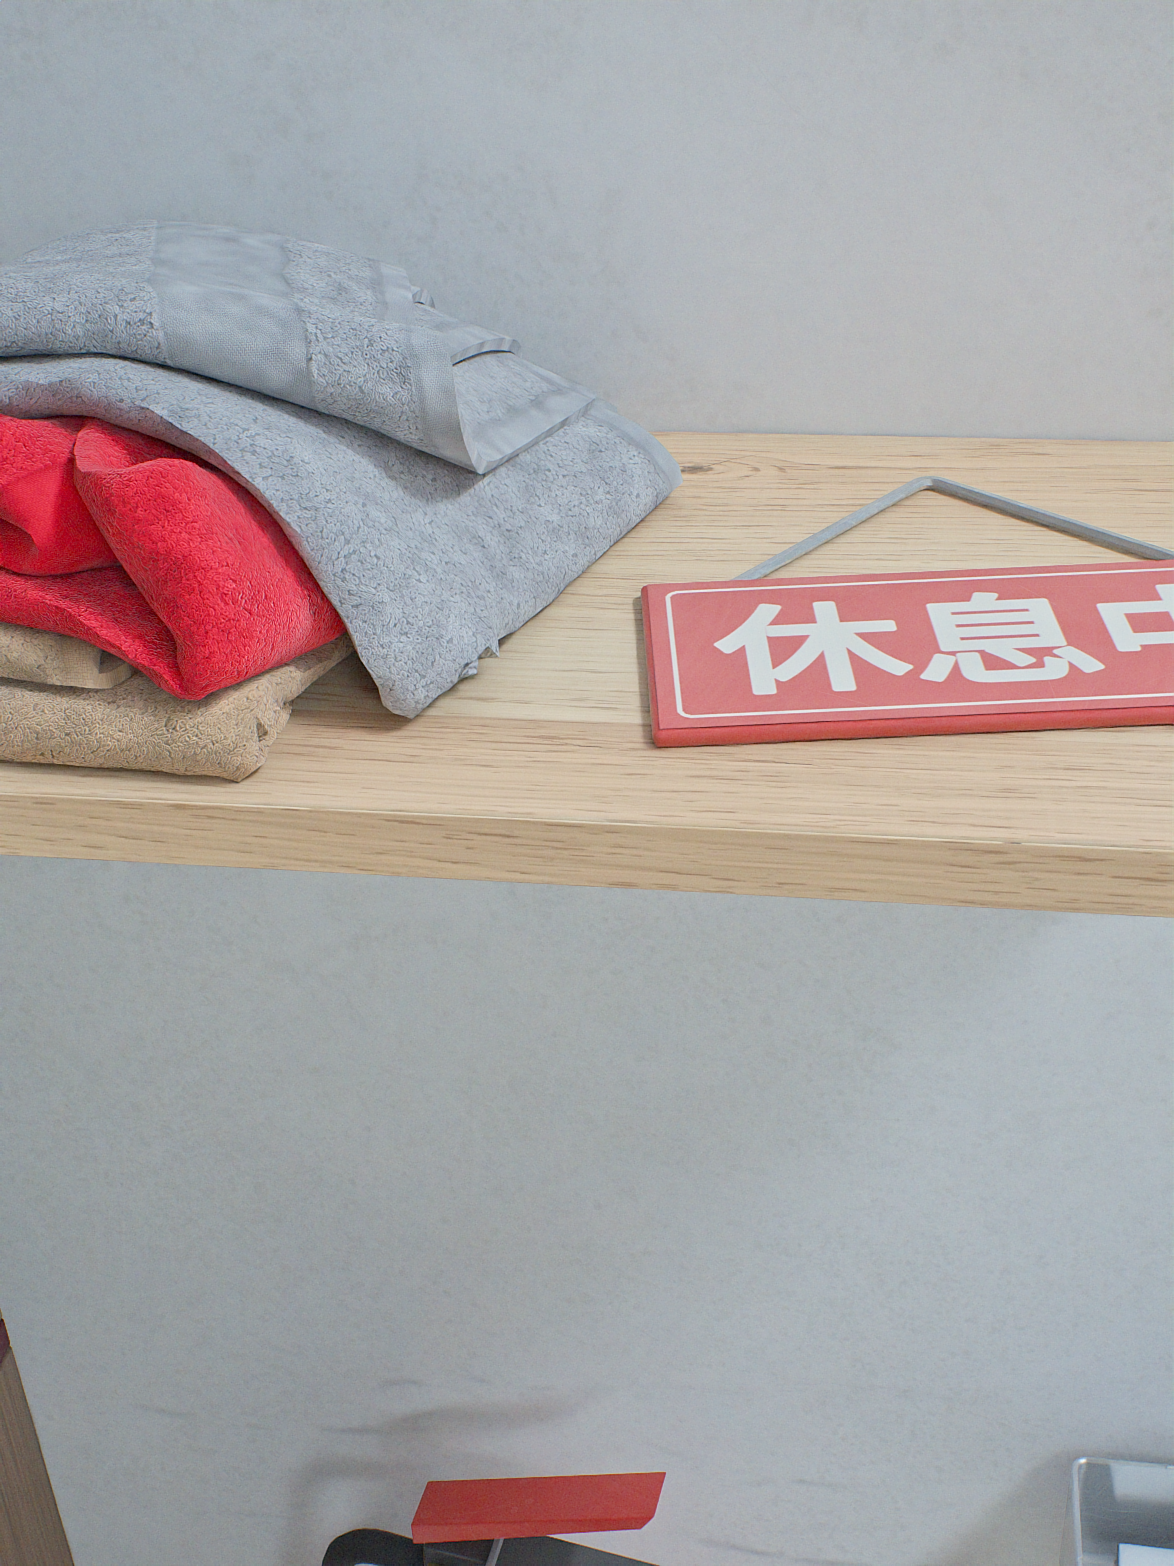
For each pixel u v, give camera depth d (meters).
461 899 0.833
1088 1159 0.859
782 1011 0.840
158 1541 1.105
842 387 0.689
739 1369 0.962
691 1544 1.038
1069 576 0.591
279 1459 1.051
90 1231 0.977
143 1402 1.042
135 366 0.531
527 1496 0.875
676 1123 0.883
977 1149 0.865
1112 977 0.806
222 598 0.504
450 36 0.645
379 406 0.535
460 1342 0.981
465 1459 1.028
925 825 0.498
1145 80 0.621
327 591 0.525
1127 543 0.612
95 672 0.526
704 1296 0.938
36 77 0.672
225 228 0.610
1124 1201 0.869
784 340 0.683
